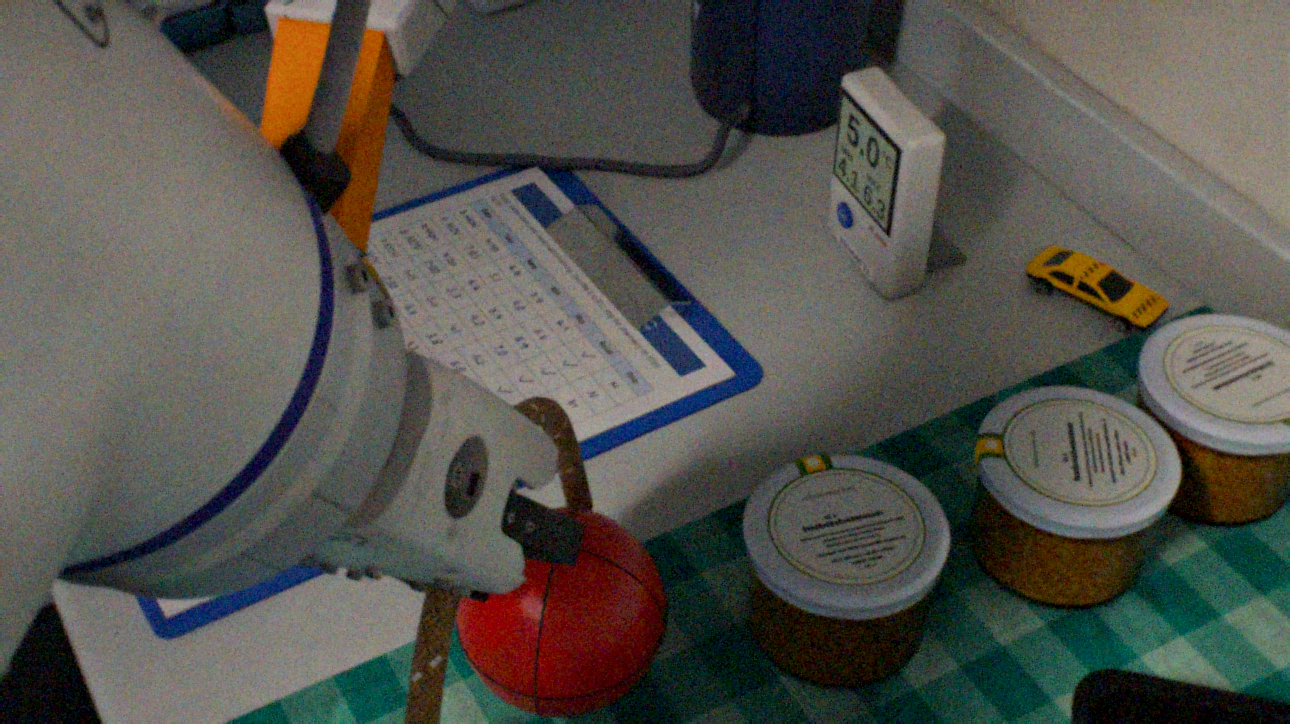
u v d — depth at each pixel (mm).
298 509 339
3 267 225
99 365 253
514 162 970
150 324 259
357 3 332
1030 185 971
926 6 1020
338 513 354
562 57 1067
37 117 223
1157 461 716
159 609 732
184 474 292
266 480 317
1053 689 708
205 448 291
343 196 398
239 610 735
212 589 354
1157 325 880
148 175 251
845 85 865
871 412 831
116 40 248
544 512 462
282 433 310
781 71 972
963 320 883
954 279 908
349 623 730
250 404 295
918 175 836
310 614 734
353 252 348
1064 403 742
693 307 884
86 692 1790
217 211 272
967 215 950
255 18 1073
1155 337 774
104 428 260
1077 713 617
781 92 982
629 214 948
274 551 347
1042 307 891
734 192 964
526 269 903
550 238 923
